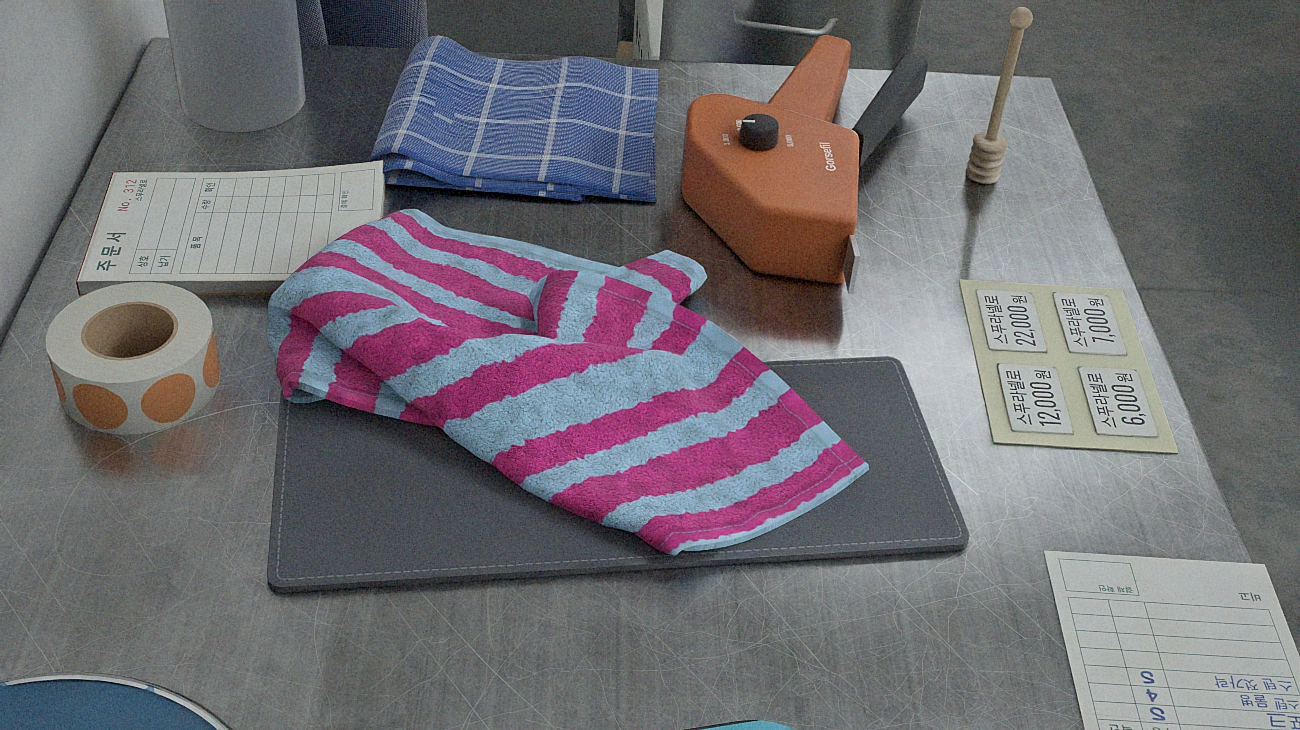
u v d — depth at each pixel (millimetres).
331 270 749
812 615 650
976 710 617
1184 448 744
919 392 764
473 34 2747
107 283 783
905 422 740
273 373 748
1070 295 829
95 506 675
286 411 722
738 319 801
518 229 851
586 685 616
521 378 693
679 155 918
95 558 652
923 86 965
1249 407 2082
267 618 633
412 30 1283
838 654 635
